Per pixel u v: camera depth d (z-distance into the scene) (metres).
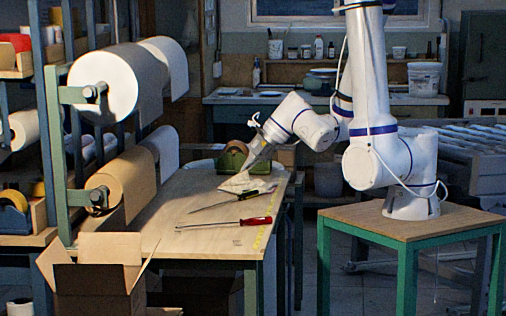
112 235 2.501
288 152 4.413
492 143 4.555
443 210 3.398
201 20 5.870
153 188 3.162
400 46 6.421
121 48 3.028
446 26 6.016
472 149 4.358
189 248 2.739
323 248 3.434
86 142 4.037
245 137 6.686
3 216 2.859
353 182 3.148
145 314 2.512
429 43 6.401
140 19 6.131
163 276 3.897
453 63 6.430
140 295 2.428
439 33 6.377
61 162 2.662
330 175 6.121
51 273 2.314
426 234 3.098
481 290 4.284
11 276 2.966
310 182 6.470
